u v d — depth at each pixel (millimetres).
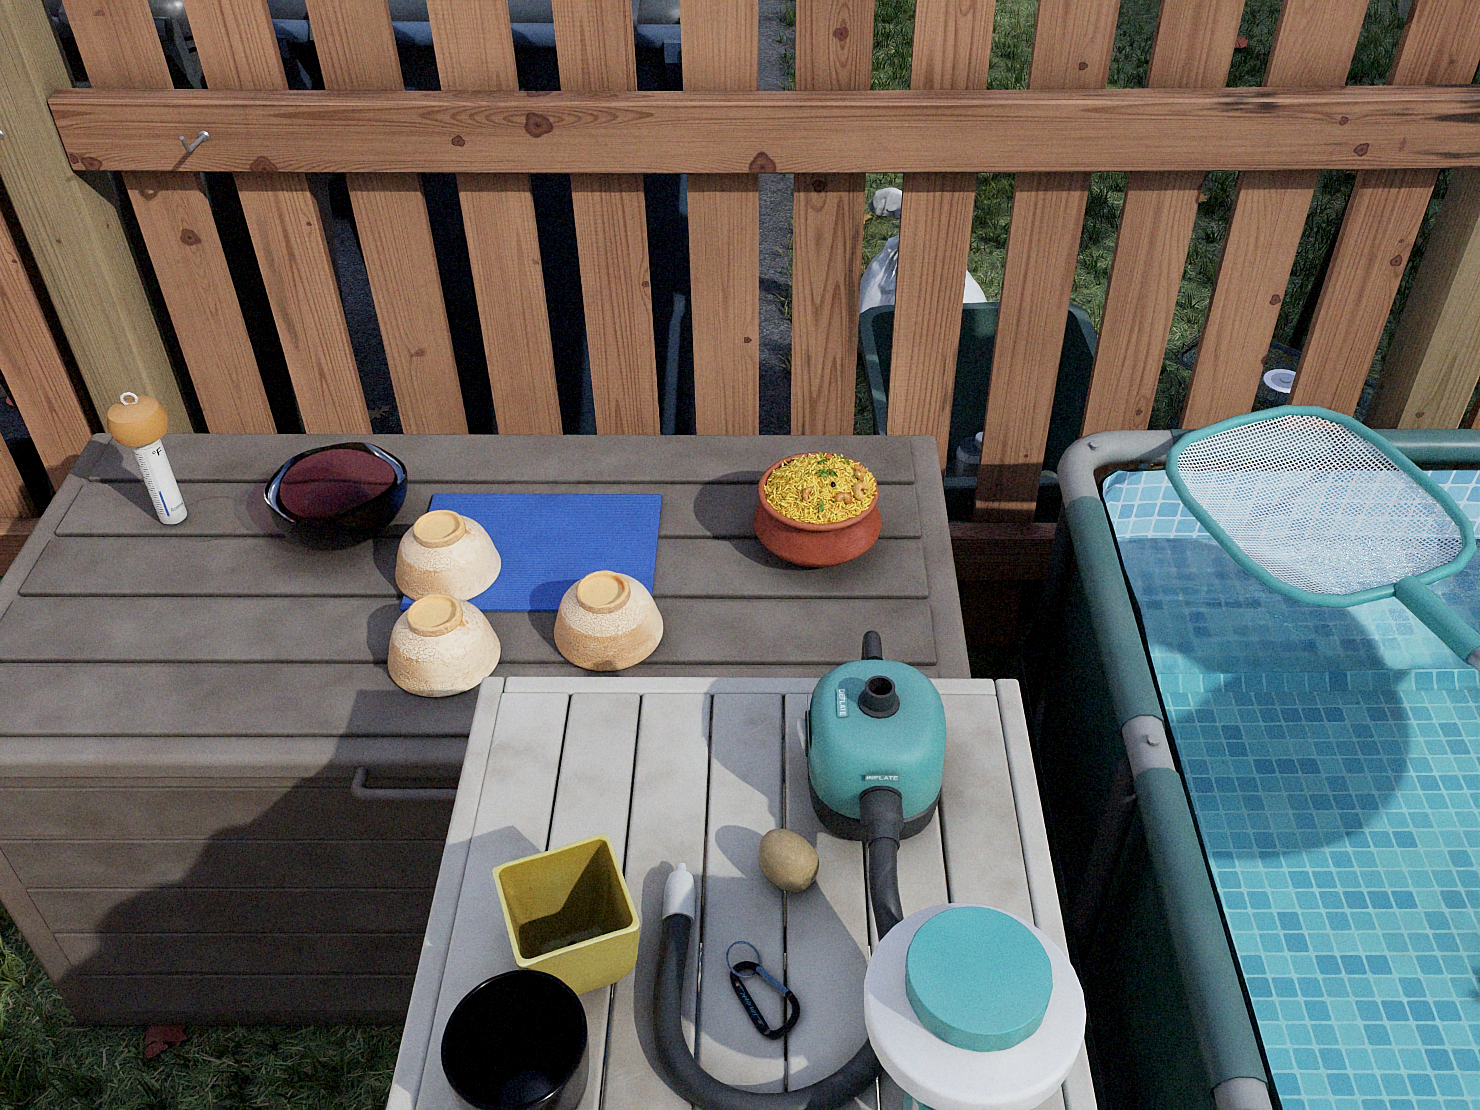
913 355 1877
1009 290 1807
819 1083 941
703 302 1825
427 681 1480
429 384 1918
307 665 1542
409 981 1734
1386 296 1807
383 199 1733
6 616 1594
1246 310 1823
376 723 1466
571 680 1249
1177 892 1258
